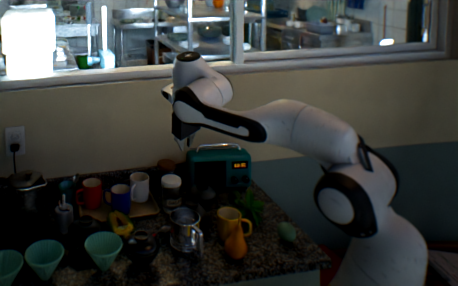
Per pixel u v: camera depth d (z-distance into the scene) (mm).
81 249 1443
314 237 2030
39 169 1745
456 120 2123
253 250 1424
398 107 2055
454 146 2134
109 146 1794
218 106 1065
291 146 969
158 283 1287
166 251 1426
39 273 1283
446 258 2010
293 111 973
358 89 2003
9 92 1694
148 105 1812
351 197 826
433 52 2113
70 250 1400
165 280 1299
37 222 1441
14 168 1615
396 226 850
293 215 1997
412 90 2062
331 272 1756
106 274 1327
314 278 1422
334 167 911
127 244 1355
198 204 1539
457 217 2166
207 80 1156
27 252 1315
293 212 1996
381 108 2037
